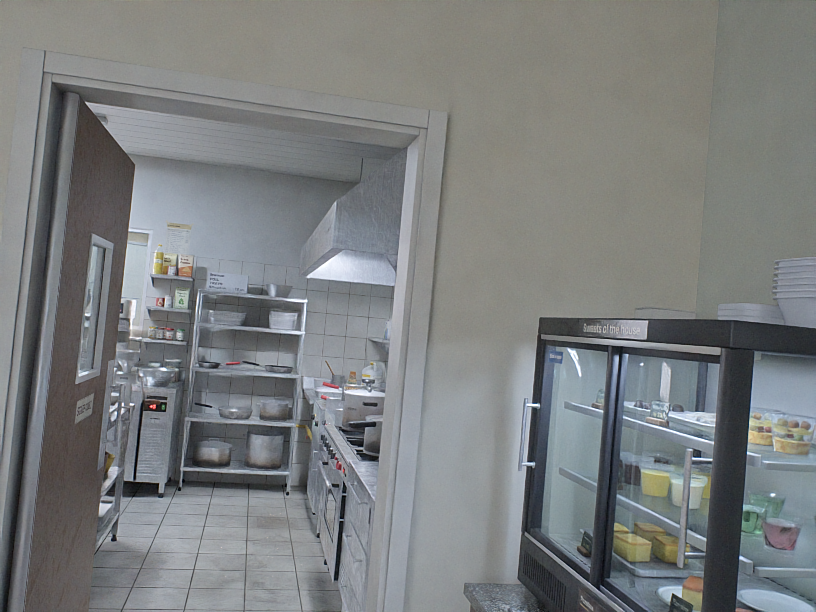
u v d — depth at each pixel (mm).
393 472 2007
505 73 2099
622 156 2170
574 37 2145
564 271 2126
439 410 2043
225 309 6636
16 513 1909
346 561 3382
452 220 2060
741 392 1145
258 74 1957
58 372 1992
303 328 6387
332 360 6827
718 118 2190
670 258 2197
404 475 2005
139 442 5815
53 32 1854
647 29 2194
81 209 2067
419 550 2024
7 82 1830
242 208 6682
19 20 1838
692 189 2216
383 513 2021
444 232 2054
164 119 5178
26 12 1841
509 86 2101
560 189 2128
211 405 6597
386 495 2004
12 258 1812
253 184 6706
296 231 6779
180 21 1918
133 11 1894
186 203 6582
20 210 1818
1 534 1804
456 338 2056
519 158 2104
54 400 1979
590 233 2145
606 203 2157
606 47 2166
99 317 2508
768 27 2004
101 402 2622
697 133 2222
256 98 1941
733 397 1142
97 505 2738
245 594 4031
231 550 4750
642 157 2183
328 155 5840
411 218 2035
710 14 2238
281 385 6727
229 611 3783
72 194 1956
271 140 5512
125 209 2716
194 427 6563
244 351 6664
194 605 3819
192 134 5549
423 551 2026
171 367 6345
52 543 2112
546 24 2128
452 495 2046
